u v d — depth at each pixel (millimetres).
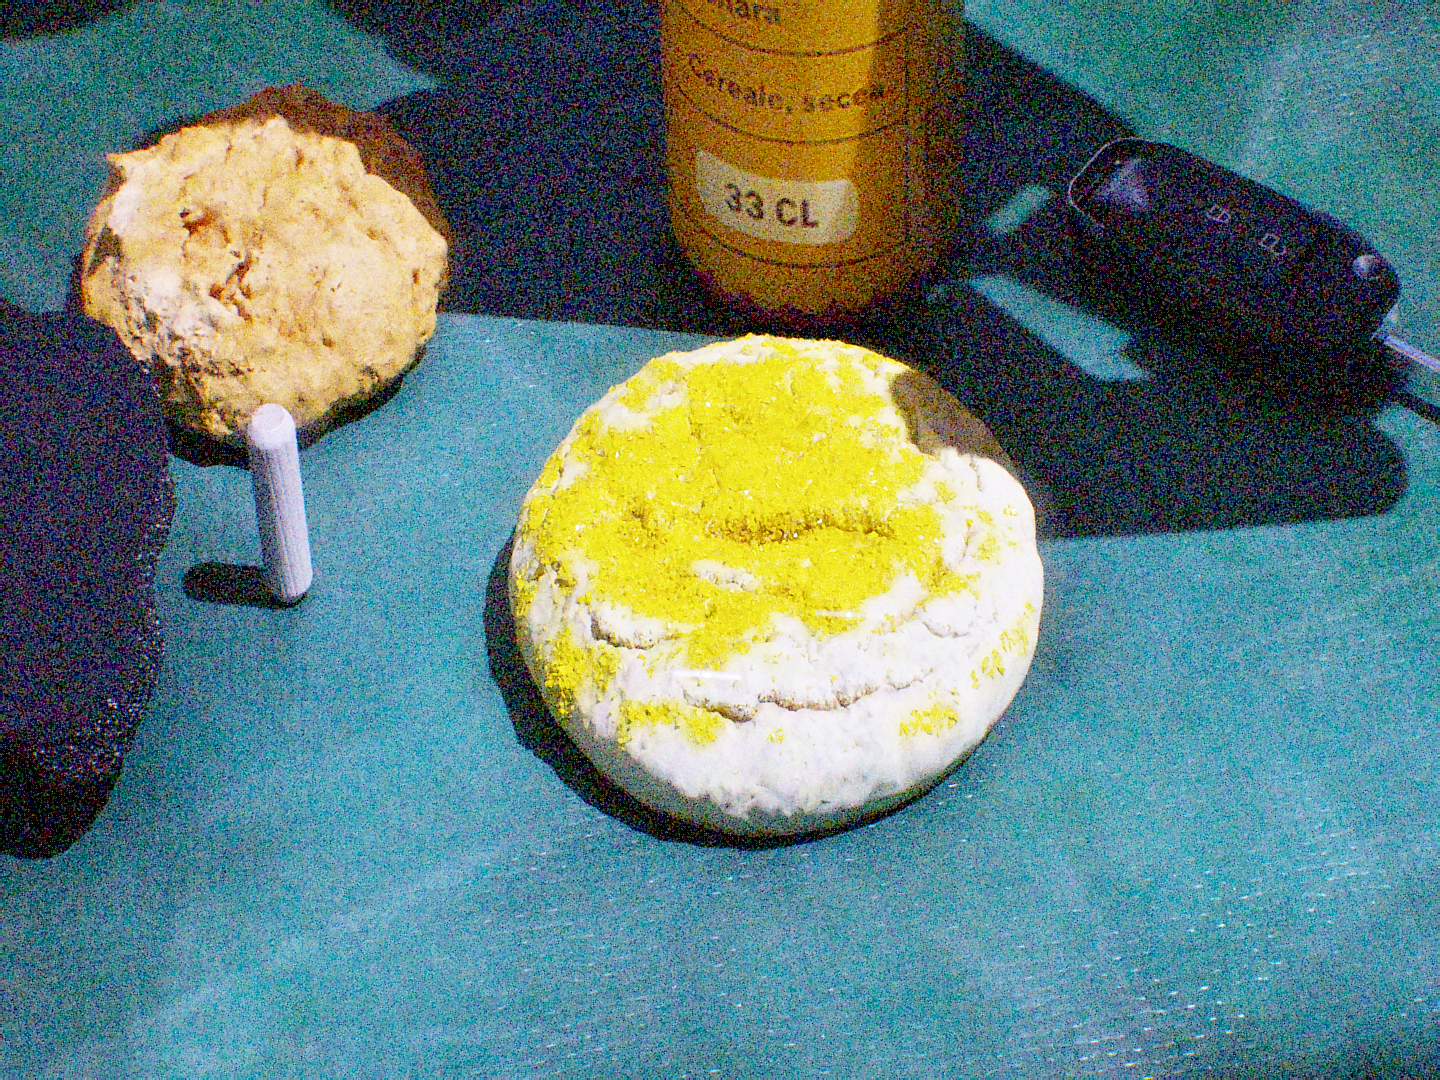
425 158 648
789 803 532
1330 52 659
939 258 616
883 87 585
